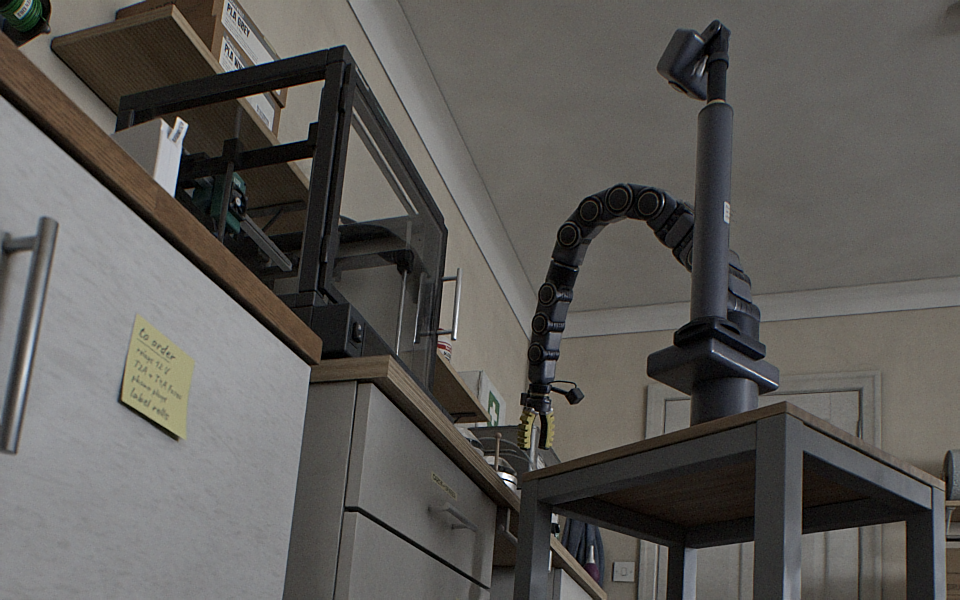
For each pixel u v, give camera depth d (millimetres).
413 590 1075
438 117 2621
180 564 708
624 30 2250
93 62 1273
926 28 2161
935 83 2333
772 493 969
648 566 3513
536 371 1625
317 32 2004
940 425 3235
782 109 2477
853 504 1275
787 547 951
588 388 3776
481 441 2102
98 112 1349
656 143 2665
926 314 3331
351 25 2168
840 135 2560
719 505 1374
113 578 634
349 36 2159
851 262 3210
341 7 2114
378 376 936
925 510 1181
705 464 1071
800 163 2697
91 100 1334
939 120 2465
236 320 776
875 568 3202
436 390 2417
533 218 3114
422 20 2277
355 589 917
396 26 2293
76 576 599
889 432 3295
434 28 2300
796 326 3503
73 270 590
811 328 3479
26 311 512
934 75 2306
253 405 805
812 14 2150
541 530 1311
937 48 2218
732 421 1033
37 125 562
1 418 502
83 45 1241
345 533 918
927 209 2865
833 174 2734
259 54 1393
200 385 728
